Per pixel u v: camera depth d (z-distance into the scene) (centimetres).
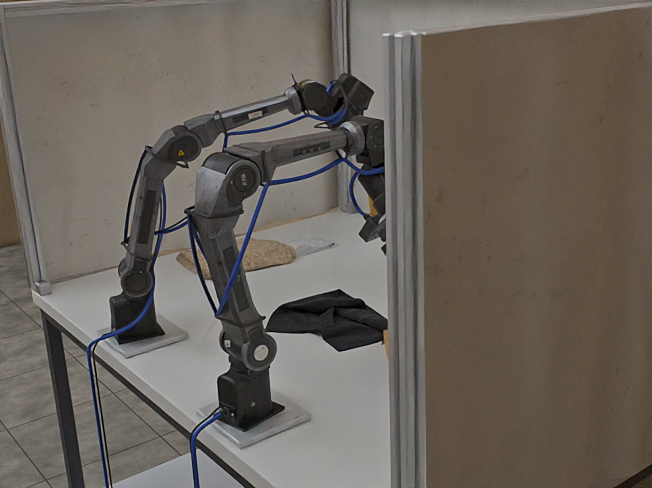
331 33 243.2
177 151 162.9
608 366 116.8
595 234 104.6
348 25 240.4
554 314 102.8
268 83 234.4
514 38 88.6
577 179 99.3
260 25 228.3
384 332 152.8
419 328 93.3
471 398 99.6
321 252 221.4
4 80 186.9
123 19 205.7
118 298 171.2
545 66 91.6
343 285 199.0
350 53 242.1
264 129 168.2
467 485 102.8
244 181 127.0
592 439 119.3
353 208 252.0
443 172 86.7
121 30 205.9
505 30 87.6
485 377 99.9
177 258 218.7
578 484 115.0
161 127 218.0
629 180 108.0
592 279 106.3
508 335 100.0
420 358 94.5
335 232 236.7
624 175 107.4
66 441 215.4
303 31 235.8
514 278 98.1
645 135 106.6
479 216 92.9
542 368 104.4
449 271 91.0
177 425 152.9
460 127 87.4
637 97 104.4
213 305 136.2
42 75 197.3
